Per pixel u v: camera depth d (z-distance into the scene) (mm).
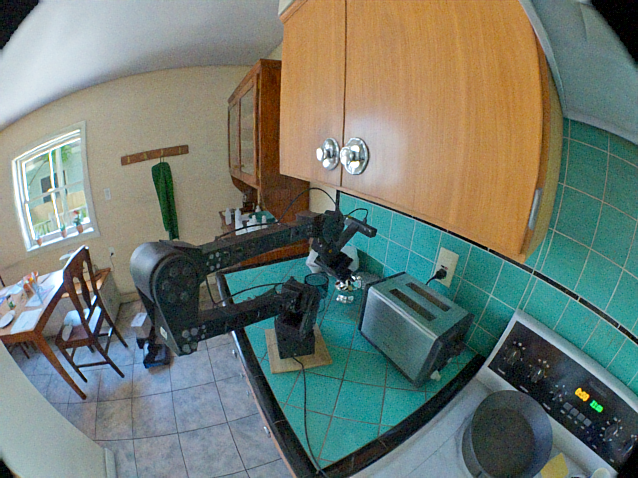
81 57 554
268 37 1197
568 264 312
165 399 1176
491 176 250
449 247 640
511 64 155
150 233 1985
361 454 349
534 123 167
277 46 1375
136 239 1923
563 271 326
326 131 579
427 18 222
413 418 417
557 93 175
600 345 210
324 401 481
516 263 448
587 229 255
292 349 580
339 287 813
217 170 2103
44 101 705
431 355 437
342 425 421
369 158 465
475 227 292
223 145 2027
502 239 255
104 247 1747
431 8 203
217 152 2028
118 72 1068
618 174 147
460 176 296
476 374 501
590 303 254
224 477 789
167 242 245
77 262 964
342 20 386
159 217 1980
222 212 2137
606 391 138
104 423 824
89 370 1153
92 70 802
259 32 1101
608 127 130
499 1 103
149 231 1972
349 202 1053
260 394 484
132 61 999
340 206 1123
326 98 541
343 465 328
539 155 177
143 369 1353
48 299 828
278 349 571
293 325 605
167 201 1932
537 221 219
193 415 1122
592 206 233
